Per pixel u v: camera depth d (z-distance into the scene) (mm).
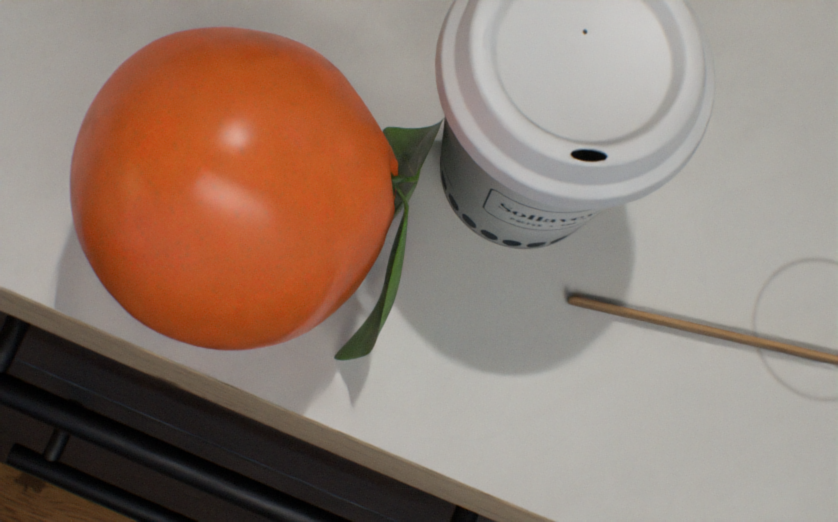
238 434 721
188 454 601
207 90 435
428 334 534
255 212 431
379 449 522
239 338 457
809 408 543
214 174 428
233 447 761
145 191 432
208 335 455
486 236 541
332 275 453
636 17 463
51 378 786
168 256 435
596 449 530
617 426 533
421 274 539
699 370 542
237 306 444
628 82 457
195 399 682
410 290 537
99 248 448
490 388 531
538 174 451
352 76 556
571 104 453
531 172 451
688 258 553
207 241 432
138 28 551
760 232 559
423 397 528
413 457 522
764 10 584
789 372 546
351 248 454
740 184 563
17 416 979
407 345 532
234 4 557
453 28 461
